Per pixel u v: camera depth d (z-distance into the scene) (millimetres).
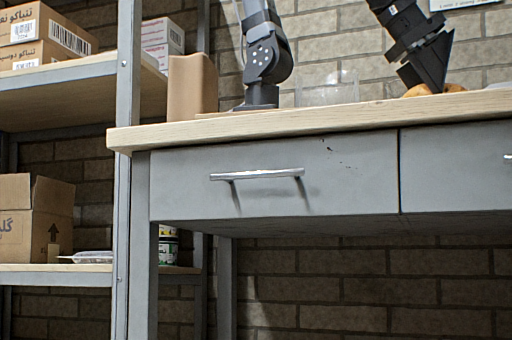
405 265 1338
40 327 1737
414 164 833
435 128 826
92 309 1669
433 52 875
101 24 1743
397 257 1347
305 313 1422
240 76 1545
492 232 1147
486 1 1309
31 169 1803
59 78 1241
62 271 1196
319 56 1463
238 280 1498
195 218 965
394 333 1335
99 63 1202
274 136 924
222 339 1419
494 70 1298
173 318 1564
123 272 1132
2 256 1397
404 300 1333
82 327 1678
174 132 972
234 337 1429
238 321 1489
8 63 1397
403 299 1334
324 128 872
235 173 898
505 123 791
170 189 989
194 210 967
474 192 799
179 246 1575
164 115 1597
